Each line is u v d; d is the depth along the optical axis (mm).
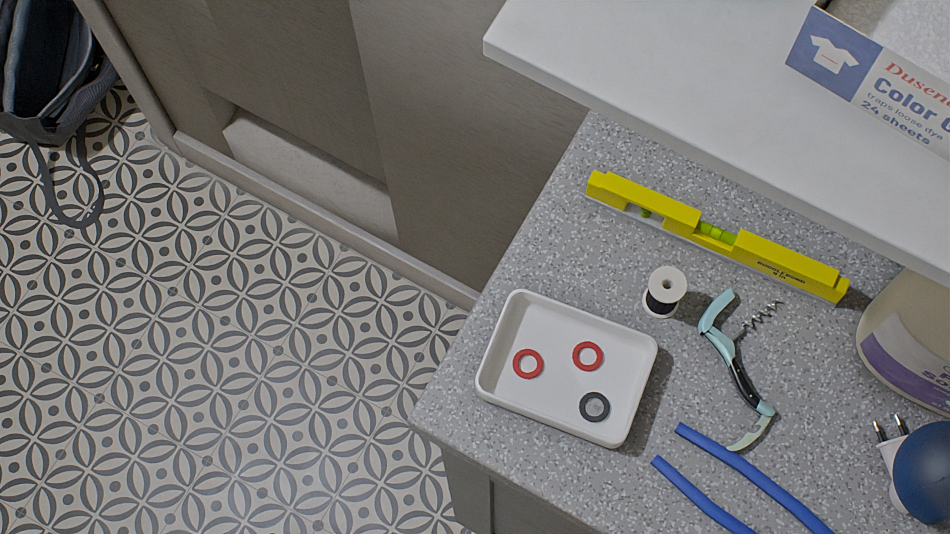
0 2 1964
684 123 661
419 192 1657
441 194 1618
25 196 2078
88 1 1631
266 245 2050
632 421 1045
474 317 1074
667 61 672
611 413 1044
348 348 1994
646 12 682
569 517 1038
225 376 1981
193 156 2055
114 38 1718
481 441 1040
